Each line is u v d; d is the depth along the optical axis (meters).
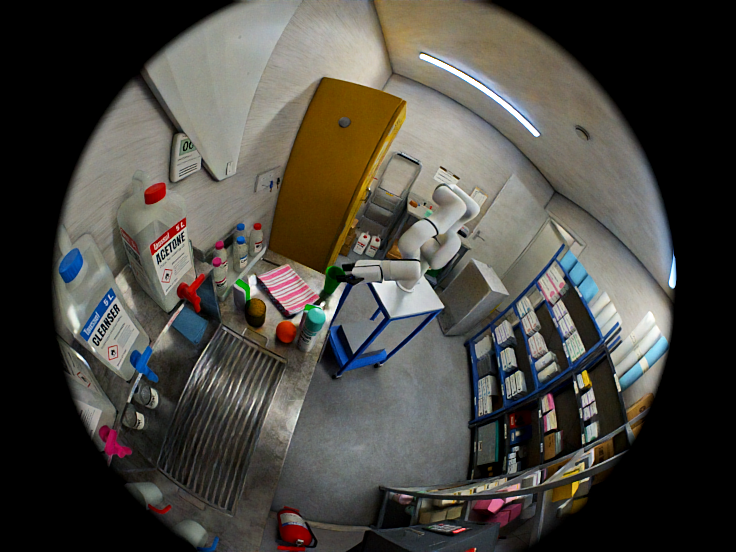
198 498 0.145
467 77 0.762
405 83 1.517
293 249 1.390
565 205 1.584
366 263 0.806
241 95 0.314
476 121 1.643
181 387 0.389
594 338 0.873
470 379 2.085
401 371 1.850
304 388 0.603
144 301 0.274
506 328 1.867
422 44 0.559
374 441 1.287
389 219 2.777
